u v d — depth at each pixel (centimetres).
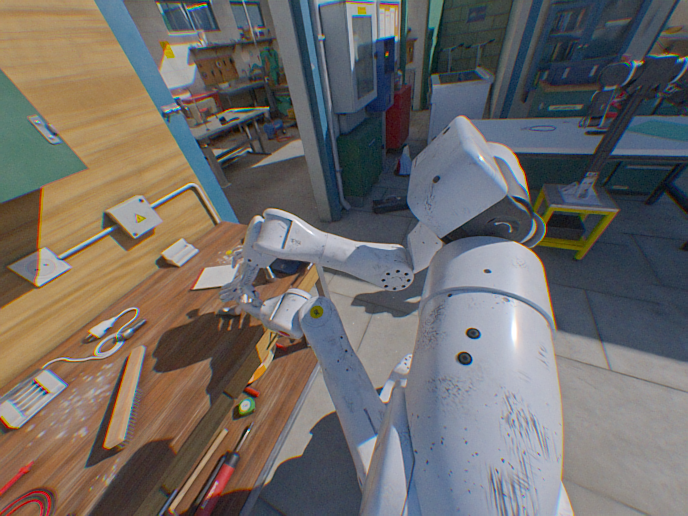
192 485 100.1
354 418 38.1
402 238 231.6
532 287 17.4
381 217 261.9
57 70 64.3
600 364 132.3
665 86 121.7
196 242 107.5
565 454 107.8
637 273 171.7
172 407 56.9
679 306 150.6
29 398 61.3
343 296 188.4
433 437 13.2
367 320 170.1
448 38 594.8
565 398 122.9
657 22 276.2
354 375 42.4
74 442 54.0
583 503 96.8
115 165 78.7
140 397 59.6
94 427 55.8
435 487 12.4
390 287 59.2
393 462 13.7
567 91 203.8
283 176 377.7
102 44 70.8
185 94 527.6
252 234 54.8
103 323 74.8
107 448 47.9
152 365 65.6
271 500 108.3
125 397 55.3
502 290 16.8
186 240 105.1
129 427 52.1
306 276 94.9
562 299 163.8
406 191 296.7
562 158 172.2
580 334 145.3
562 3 278.1
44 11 60.6
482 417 12.5
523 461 11.6
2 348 65.2
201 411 56.8
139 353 65.9
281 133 567.6
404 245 223.8
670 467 101.1
